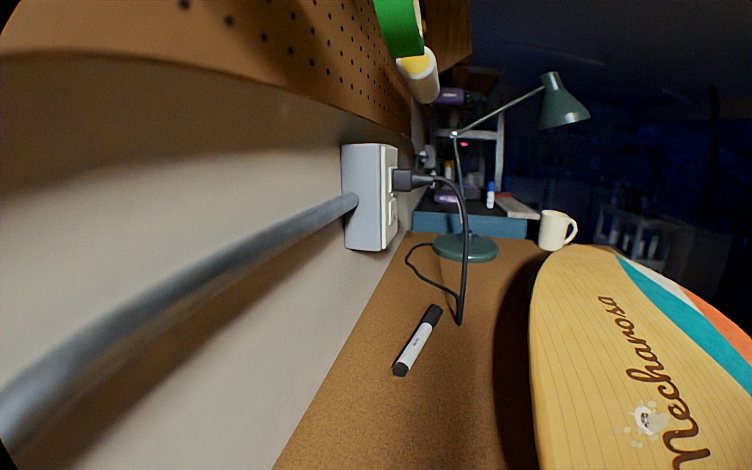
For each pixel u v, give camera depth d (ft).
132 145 0.204
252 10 0.259
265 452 0.460
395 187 0.918
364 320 1.152
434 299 1.319
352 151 0.831
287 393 0.592
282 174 0.552
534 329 0.744
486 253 1.768
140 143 0.215
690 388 0.294
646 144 9.481
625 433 0.298
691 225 3.645
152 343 0.242
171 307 0.228
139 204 0.229
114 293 0.192
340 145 0.851
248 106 0.406
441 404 0.698
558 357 0.600
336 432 0.600
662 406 0.305
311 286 0.731
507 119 11.758
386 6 0.401
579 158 11.254
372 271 1.395
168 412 0.240
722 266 3.208
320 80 0.508
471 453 0.516
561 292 0.945
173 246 0.290
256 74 0.315
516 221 2.352
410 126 1.849
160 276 0.267
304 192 0.657
